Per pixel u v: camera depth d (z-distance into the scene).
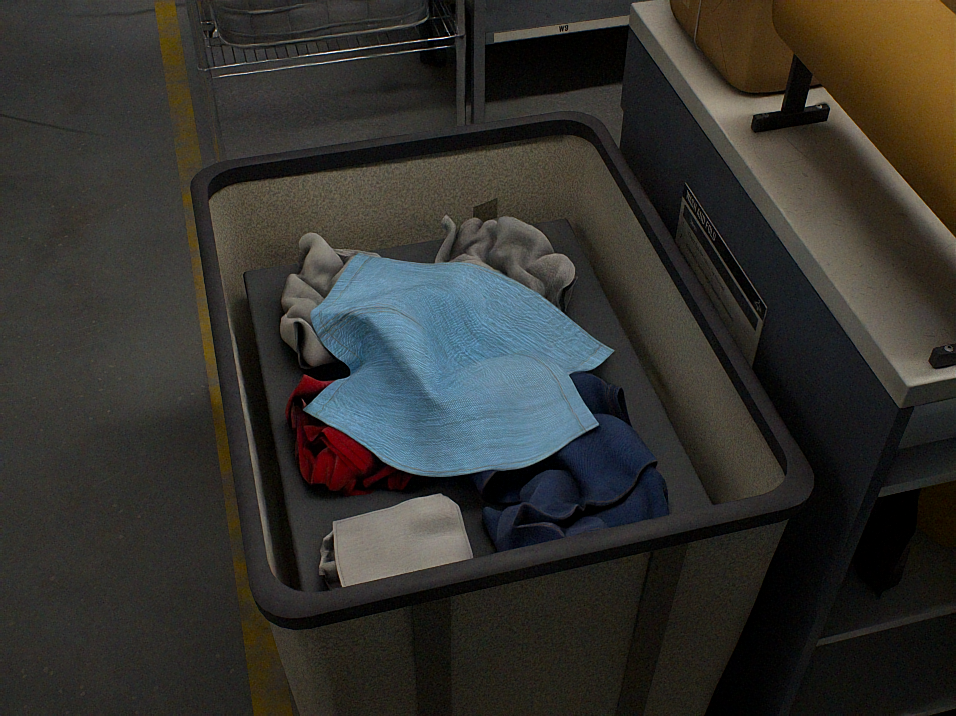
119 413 2.284
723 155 1.431
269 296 1.693
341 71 3.181
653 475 1.350
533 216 1.853
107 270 2.587
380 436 1.429
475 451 1.368
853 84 1.146
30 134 2.955
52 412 2.285
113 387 2.334
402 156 1.702
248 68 3.188
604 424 1.405
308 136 2.961
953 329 1.173
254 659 1.903
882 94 1.106
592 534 1.188
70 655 1.907
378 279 1.613
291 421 1.481
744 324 1.455
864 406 1.206
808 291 1.280
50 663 1.897
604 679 1.428
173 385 2.339
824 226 1.290
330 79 3.152
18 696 1.855
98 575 2.017
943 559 1.549
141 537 2.074
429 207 1.785
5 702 1.848
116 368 2.371
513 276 1.643
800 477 1.240
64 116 3.014
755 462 1.368
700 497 1.436
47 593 1.991
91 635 1.933
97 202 2.760
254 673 1.885
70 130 2.970
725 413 1.430
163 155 2.897
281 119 3.014
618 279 1.735
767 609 1.561
